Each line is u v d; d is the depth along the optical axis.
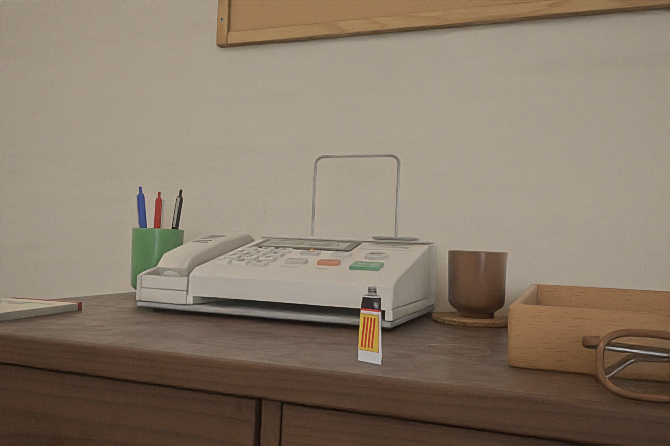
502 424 0.360
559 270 0.787
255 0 0.949
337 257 0.694
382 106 0.879
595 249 0.773
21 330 0.520
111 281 1.035
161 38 1.019
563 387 0.379
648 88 0.759
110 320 0.603
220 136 0.972
